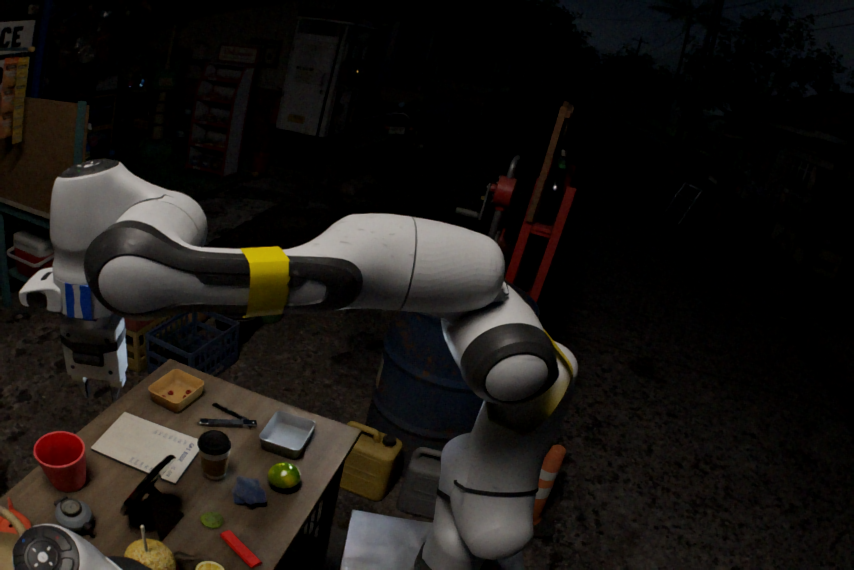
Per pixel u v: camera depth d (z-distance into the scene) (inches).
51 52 261.43
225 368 111.48
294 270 19.53
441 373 84.38
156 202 20.22
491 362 22.85
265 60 249.95
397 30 469.62
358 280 20.91
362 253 21.22
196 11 248.30
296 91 226.47
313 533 50.56
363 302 22.26
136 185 20.20
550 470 83.75
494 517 28.82
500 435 28.46
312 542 51.35
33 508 31.28
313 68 220.56
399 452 86.26
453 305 23.71
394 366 89.06
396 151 271.51
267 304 19.60
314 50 217.10
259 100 262.22
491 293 23.83
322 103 226.29
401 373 87.99
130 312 18.08
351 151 294.06
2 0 81.84
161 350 106.21
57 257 20.04
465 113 611.74
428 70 601.02
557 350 27.66
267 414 49.53
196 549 33.61
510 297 25.88
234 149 226.53
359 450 84.16
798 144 337.87
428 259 22.39
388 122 417.89
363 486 87.12
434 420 88.55
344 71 221.60
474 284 23.21
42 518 30.85
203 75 210.63
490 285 23.54
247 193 219.10
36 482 33.60
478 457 29.73
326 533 56.16
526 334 23.22
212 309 19.25
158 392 47.69
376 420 95.59
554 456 82.89
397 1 588.34
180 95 264.41
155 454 40.55
